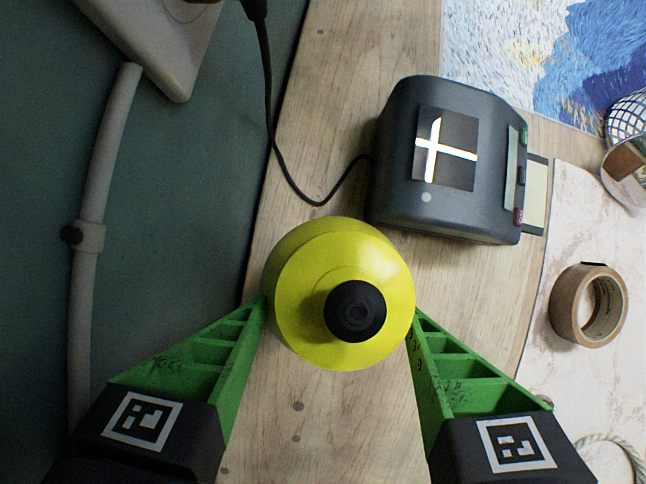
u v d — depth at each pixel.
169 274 0.168
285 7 0.275
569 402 0.373
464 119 0.247
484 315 0.371
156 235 0.144
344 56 0.362
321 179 0.365
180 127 0.143
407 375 0.372
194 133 0.162
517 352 0.373
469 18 0.361
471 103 0.248
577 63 0.364
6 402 0.063
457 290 0.370
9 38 0.050
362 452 0.373
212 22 0.120
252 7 0.109
